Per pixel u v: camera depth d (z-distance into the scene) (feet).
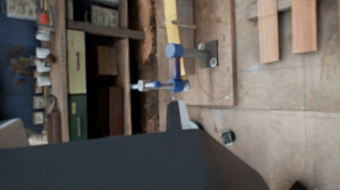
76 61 6.420
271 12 1.726
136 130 8.563
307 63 1.615
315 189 1.593
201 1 2.298
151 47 7.698
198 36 2.340
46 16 6.751
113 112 7.586
